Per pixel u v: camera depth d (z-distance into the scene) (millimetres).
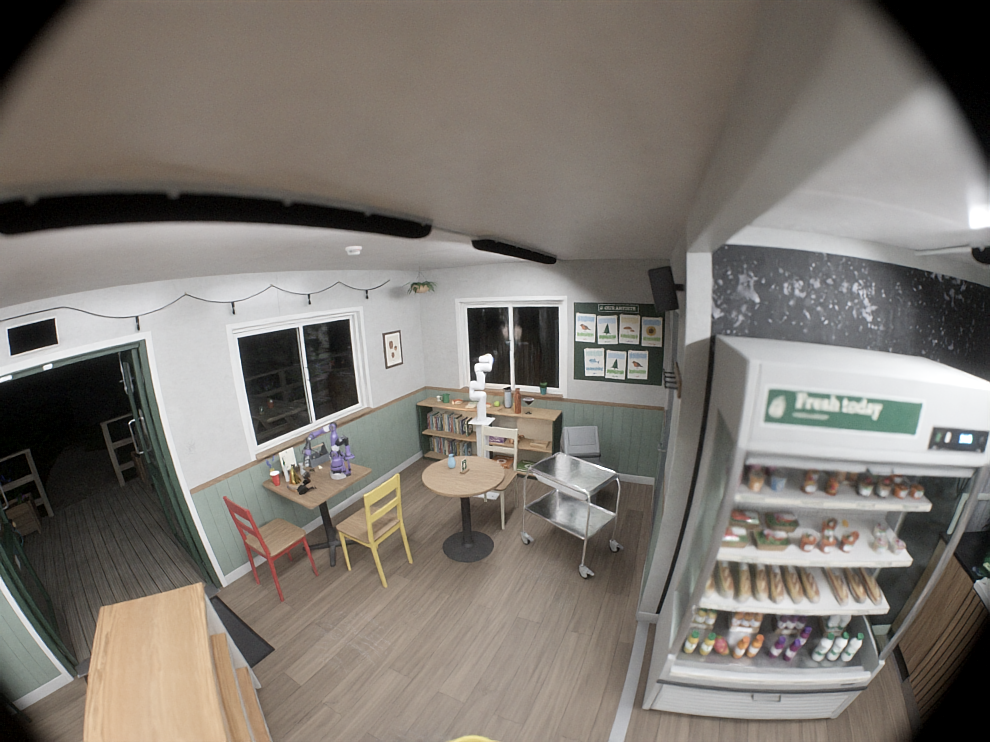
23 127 163
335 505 3614
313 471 2991
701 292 1519
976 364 728
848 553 1005
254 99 387
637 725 1334
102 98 224
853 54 96
